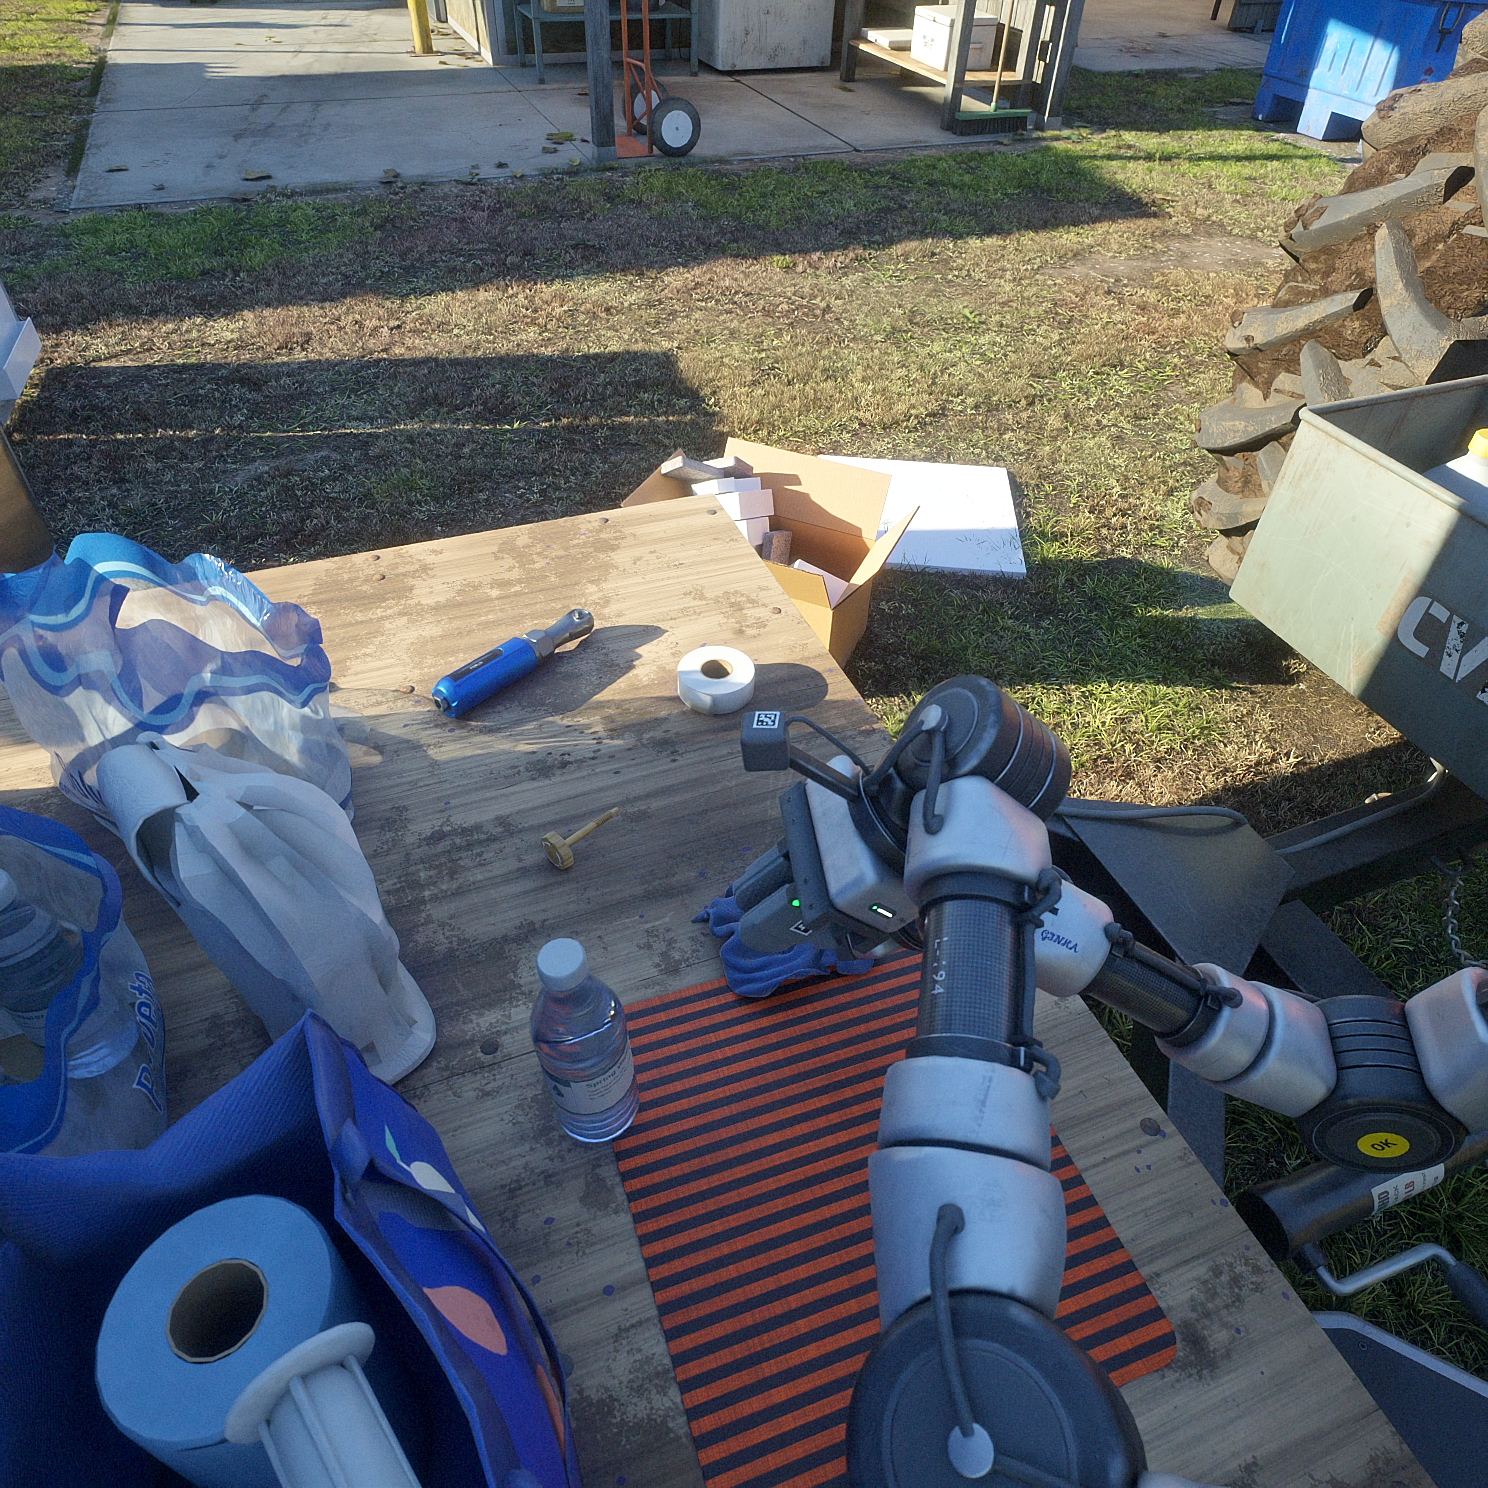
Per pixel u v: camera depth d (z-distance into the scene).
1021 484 2.709
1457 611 1.055
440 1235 0.505
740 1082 0.815
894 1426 0.362
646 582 1.321
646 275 3.773
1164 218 4.468
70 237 3.903
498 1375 0.445
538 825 1.010
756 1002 0.869
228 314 3.394
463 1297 0.478
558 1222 0.733
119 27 6.975
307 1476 0.367
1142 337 3.490
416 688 1.155
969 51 5.564
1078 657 2.167
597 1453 0.633
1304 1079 0.679
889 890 0.552
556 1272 0.709
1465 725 1.075
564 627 1.193
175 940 0.899
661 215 4.292
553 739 1.101
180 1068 0.811
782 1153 0.773
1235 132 5.663
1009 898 0.485
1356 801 1.877
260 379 3.017
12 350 2.762
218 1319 0.486
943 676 2.121
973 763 0.513
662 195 4.464
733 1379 0.663
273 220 4.098
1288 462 1.204
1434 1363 0.973
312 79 5.990
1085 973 0.664
